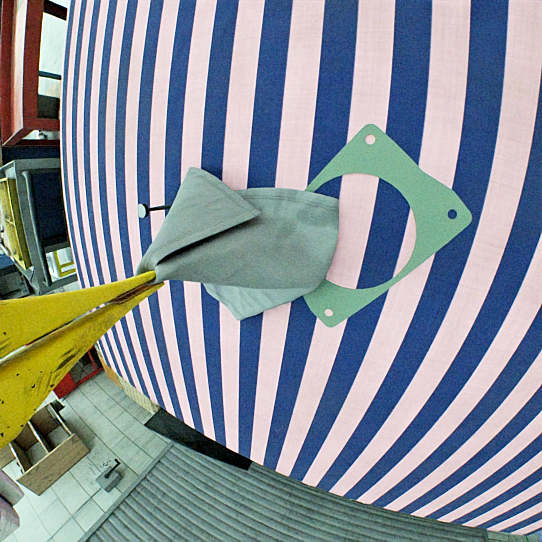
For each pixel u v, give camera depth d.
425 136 0.153
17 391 0.051
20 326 0.057
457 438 0.218
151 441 2.122
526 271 0.144
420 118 0.150
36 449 1.566
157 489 1.596
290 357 0.285
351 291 0.224
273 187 0.224
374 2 0.124
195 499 1.584
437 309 0.192
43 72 1.063
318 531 1.378
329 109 0.178
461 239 0.166
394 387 0.237
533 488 0.178
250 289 0.271
